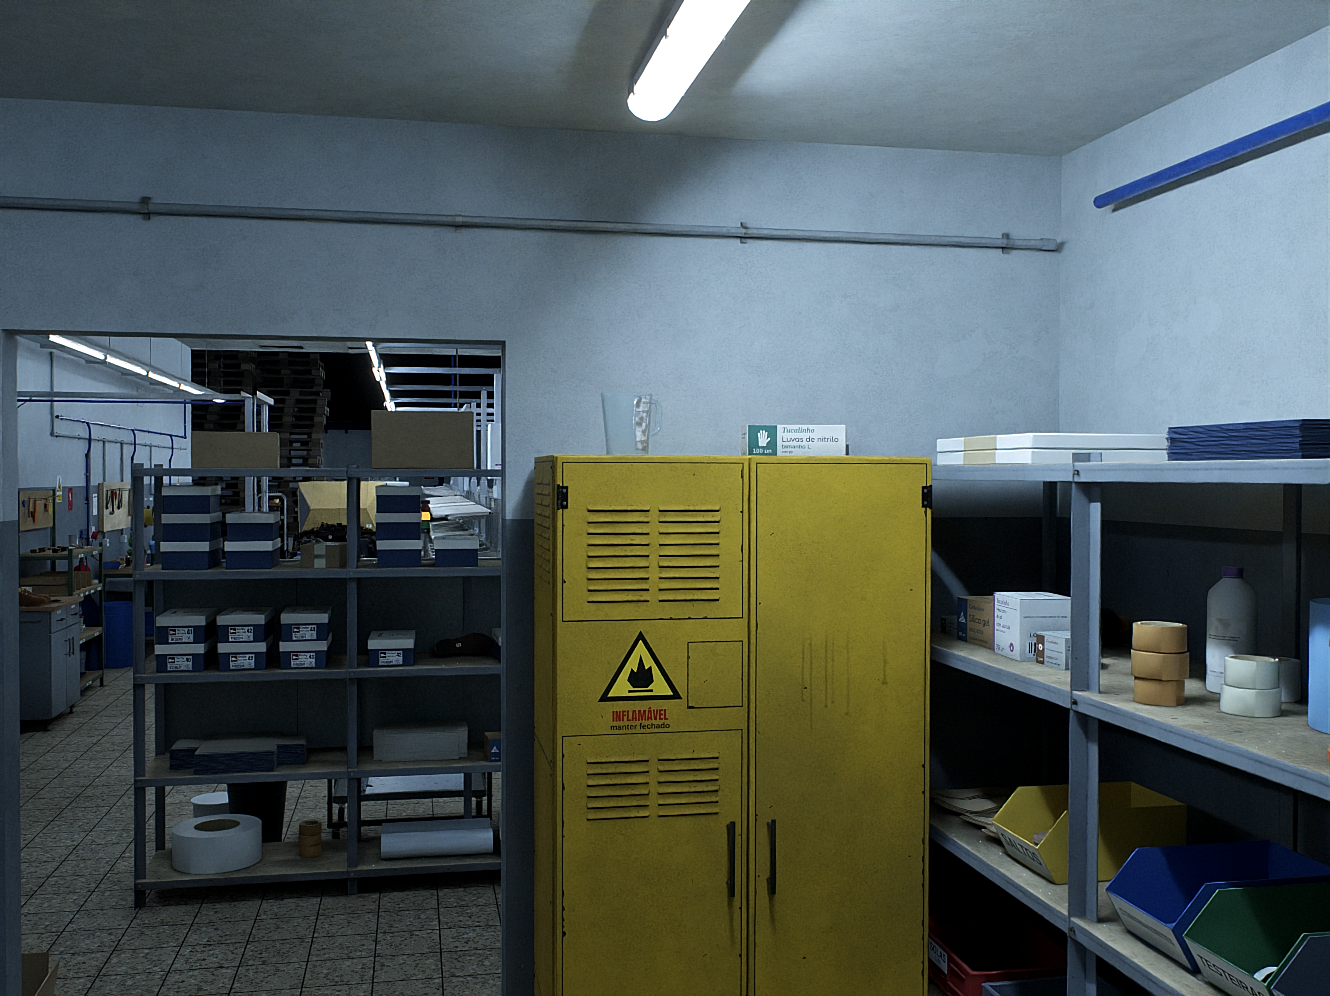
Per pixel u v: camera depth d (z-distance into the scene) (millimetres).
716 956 2818
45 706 8964
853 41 2575
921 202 3423
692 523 2787
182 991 4474
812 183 3362
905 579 2887
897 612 2885
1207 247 2856
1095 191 3324
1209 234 2849
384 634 5725
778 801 2838
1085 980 2426
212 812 6256
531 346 3226
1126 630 3112
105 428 12866
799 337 3363
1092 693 2382
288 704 5947
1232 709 2171
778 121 3158
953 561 3461
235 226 3080
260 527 5452
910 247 3419
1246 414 2723
